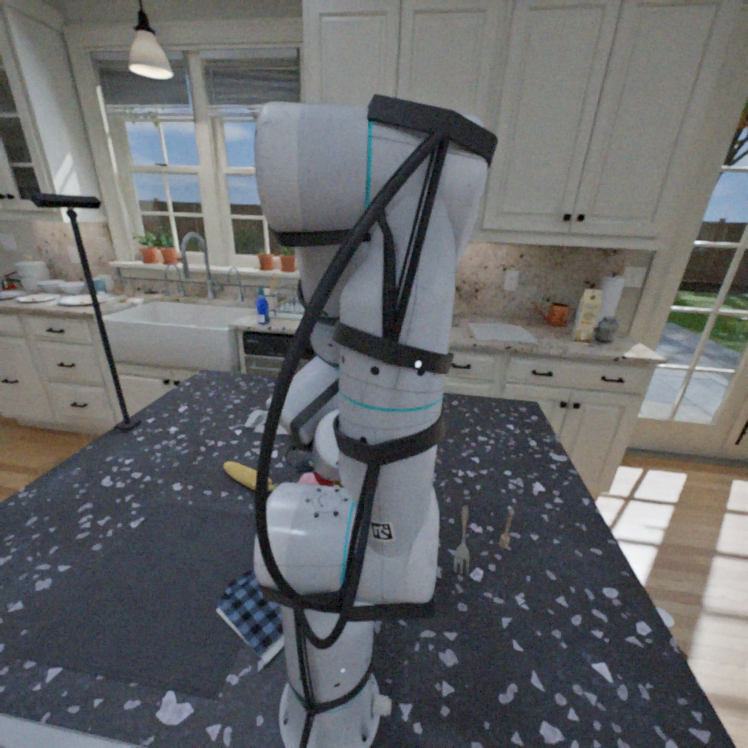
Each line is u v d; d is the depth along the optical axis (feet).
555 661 2.165
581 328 5.873
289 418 1.855
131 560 2.677
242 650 2.159
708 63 4.837
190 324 8.178
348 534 1.285
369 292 0.968
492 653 2.193
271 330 6.242
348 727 1.684
